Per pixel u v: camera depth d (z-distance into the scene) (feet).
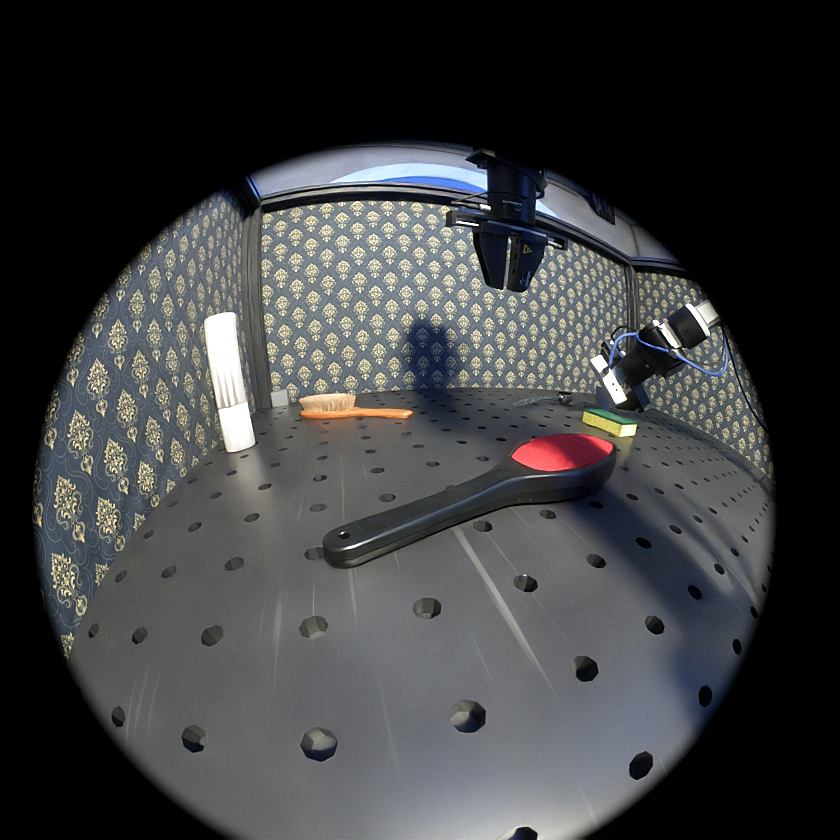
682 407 1.935
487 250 0.739
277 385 1.996
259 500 0.706
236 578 0.459
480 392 2.084
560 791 0.165
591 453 0.657
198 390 1.031
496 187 0.511
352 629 0.375
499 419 1.329
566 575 0.438
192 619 0.371
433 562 0.489
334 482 0.773
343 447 1.024
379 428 1.220
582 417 1.469
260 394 1.912
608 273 1.851
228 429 1.036
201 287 0.881
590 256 1.742
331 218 1.363
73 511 0.339
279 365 1.921
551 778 0.183
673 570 0.406
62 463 0.293
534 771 0.195
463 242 1.645
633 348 1.059
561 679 0.286
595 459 0.638
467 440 1.044
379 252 1.611
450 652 0.339
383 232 1.516
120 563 0.474
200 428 1.066
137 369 0.570
